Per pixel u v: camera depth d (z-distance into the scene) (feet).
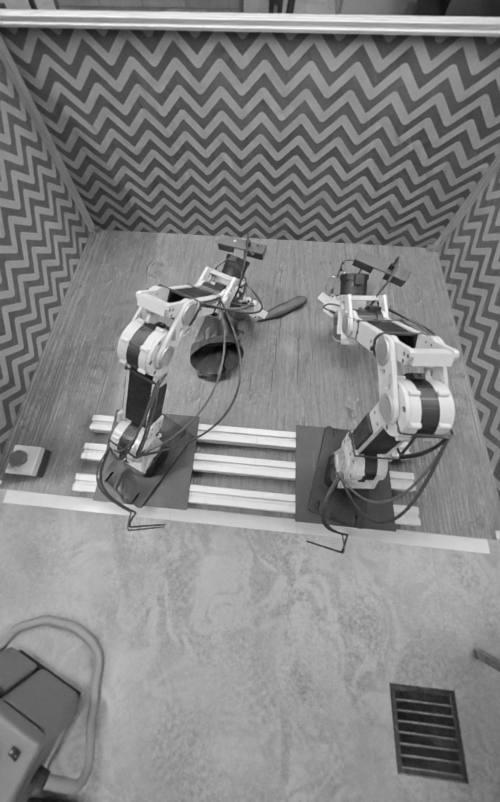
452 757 4.020
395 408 1.451
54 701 3.752
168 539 4.887
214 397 3.016
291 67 2.418
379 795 3.708
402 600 4.510
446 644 4.292
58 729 3.561
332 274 3.645
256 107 2.673
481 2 6.532
